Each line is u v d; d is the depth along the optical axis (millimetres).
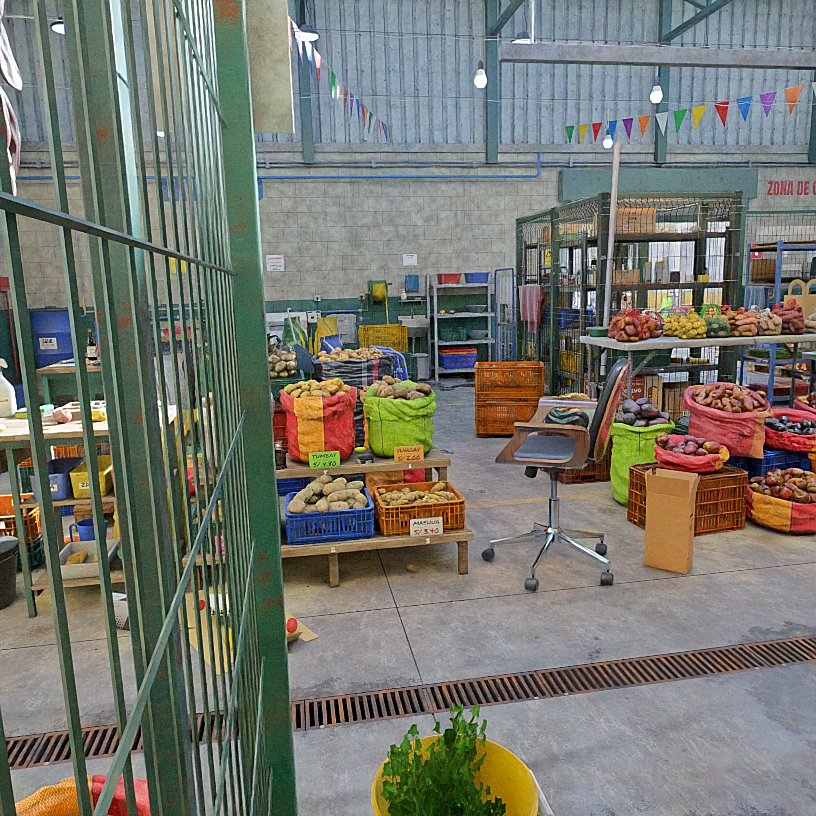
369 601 2884
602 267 5220
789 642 2474
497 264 9863
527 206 9792
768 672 2280
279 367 4269
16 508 2743
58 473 3036
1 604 2903
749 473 3985
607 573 2966
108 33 318
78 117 568
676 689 2201
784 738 1953
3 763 166
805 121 10435
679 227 15797
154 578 646
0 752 165
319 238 9375
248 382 987
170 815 691
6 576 2903
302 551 2941
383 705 2165
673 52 3648
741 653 2402
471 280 9452
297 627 2674
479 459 5175
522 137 9709
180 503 3265
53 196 8724
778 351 6843
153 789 683
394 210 9483
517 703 2153
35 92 8606
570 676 2305
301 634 2618
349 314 9116
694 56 3671
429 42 9307
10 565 2919
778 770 1827
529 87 9605
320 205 9302
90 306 9025
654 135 10043
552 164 9710
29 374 198
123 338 604
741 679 2245
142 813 1045
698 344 4275
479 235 9746
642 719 2056
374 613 2776
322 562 3311
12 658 2513
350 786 1815
